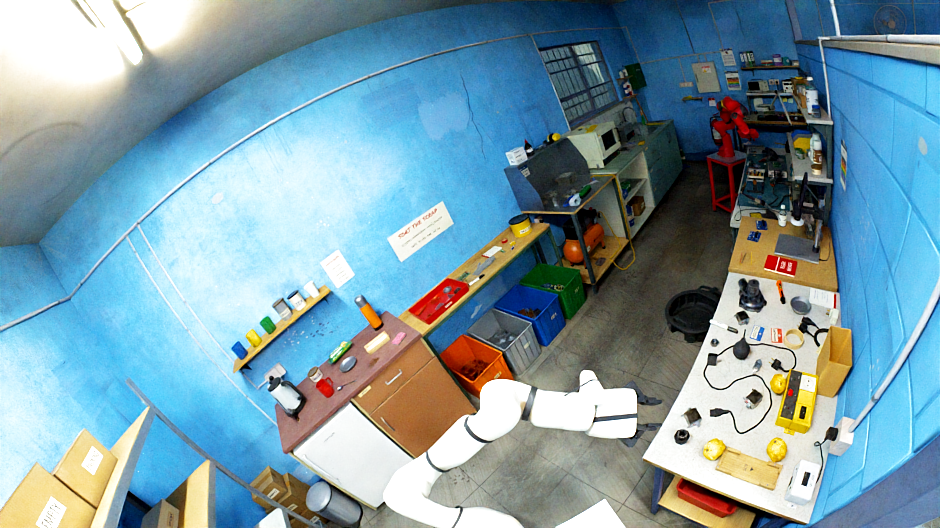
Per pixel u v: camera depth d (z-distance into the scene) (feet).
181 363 4.410
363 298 6.440
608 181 8.855
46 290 1.852
